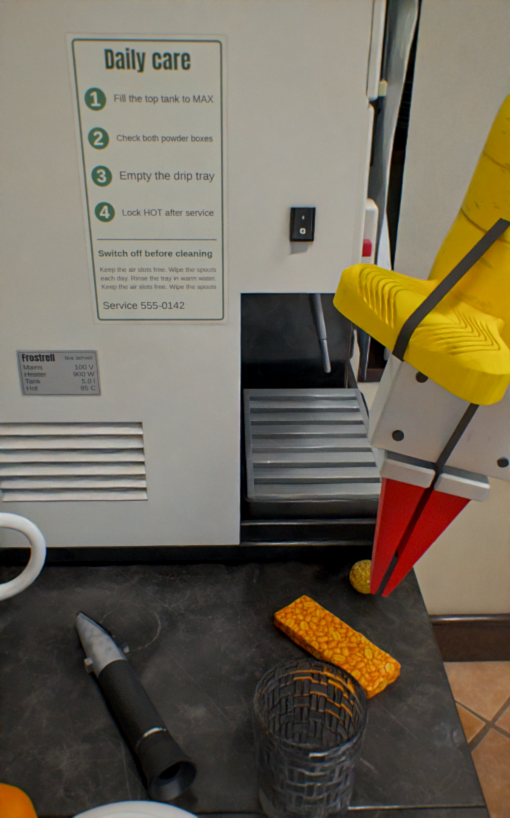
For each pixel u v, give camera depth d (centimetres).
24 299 66.3
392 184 181.7
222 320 67.8
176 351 69.2
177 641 72.7
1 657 70.8
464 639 190.3
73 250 64.3
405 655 71.7
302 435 90.6
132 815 45.0
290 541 80.7
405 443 40.2
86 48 56.8
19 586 72.3
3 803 53.2
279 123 59.9
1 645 72.0
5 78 57.7
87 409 71.8
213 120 59.6
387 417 39.5
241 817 58.0
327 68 58.1
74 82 57.9
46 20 55.9
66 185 61.7
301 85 58.6
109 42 56.7
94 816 46.3
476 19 122.7
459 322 32.9
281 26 56.6
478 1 121.5
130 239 64.0
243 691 67.9
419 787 60.3
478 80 127.2
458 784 60.6
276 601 77.4
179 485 76.4
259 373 103.2
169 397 71.5
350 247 65.0
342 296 35.1
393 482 42.1
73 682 68.5
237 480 76.3
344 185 62.4
